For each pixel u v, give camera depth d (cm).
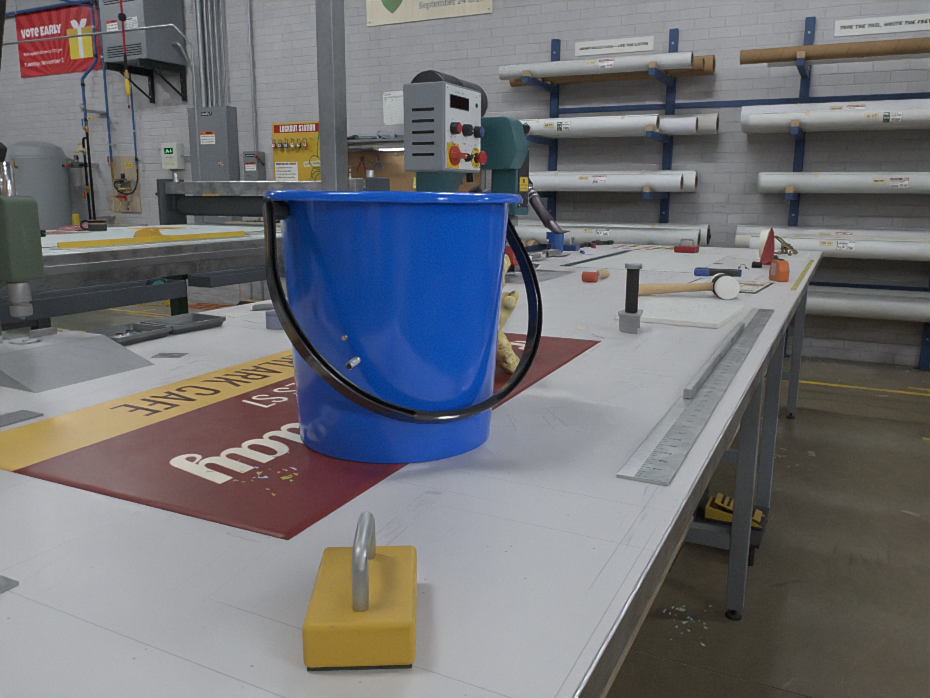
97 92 814.6
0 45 108.0
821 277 527.1
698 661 185.5
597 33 566.3
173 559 55.9
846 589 219.6
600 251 362.9
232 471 73.5
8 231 110.4
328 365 69.6
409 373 73.6
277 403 97.3
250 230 426.5
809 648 190.8
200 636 46.2
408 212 69.5
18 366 106.8
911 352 510.2
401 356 73.0
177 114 768.4
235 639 45.9
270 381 108.7
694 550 243.8
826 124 460.2
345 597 45.1
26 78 862.4
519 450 80.2
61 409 94.3
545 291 211.9
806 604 211.5
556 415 93.0
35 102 862.6
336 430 76.2
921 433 365.1
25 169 797.4
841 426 375.8
